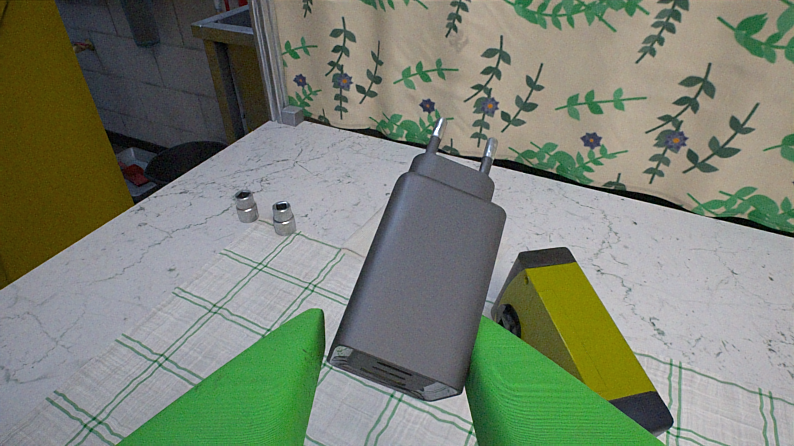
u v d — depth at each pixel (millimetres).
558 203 639
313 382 114
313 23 745
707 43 525
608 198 647
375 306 110
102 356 450
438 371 106
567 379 98
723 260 544
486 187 144
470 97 688
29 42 1041
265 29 747
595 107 612
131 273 544
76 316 493
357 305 110
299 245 577
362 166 725
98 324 484
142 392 418
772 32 480
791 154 540
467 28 631
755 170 567
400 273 114
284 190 676
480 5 612
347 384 423
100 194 1294
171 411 87
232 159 750
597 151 641
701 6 509
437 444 378
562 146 671
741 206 599
